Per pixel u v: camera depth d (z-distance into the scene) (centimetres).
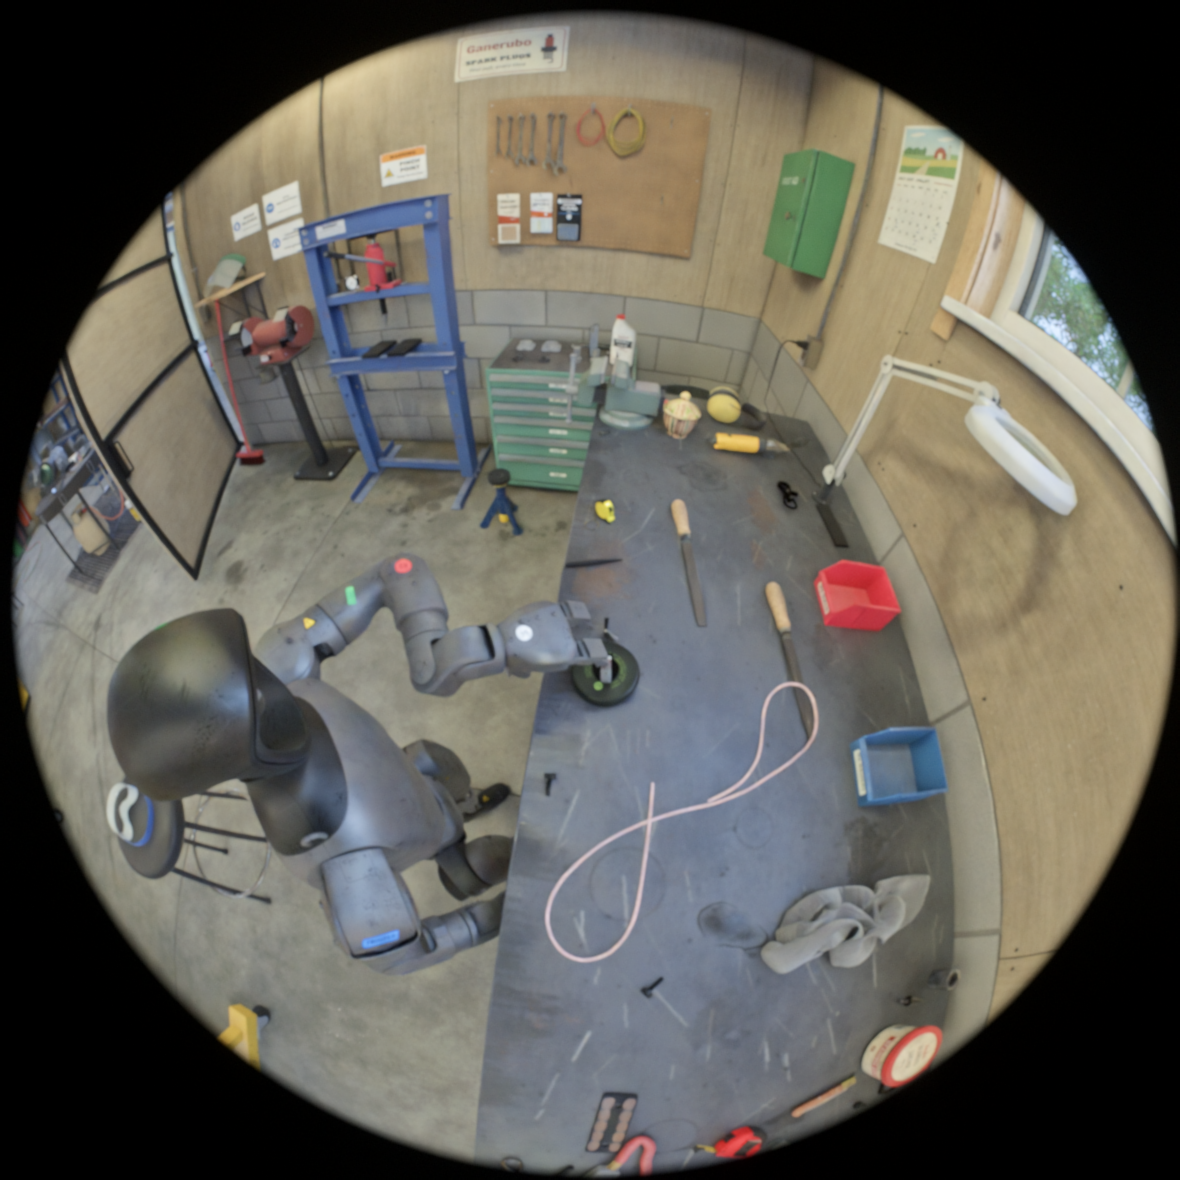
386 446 246.8
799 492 94.5
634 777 52.8
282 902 92.9
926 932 36.2
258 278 147.8
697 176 115.8
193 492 174.2
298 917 91.2
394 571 46.9
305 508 207.8
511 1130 20.2
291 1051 54.2
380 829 29.3
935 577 63.2
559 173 120.2
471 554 192.6
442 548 193.9
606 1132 20.7
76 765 88.3
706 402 119.8
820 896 39.8
